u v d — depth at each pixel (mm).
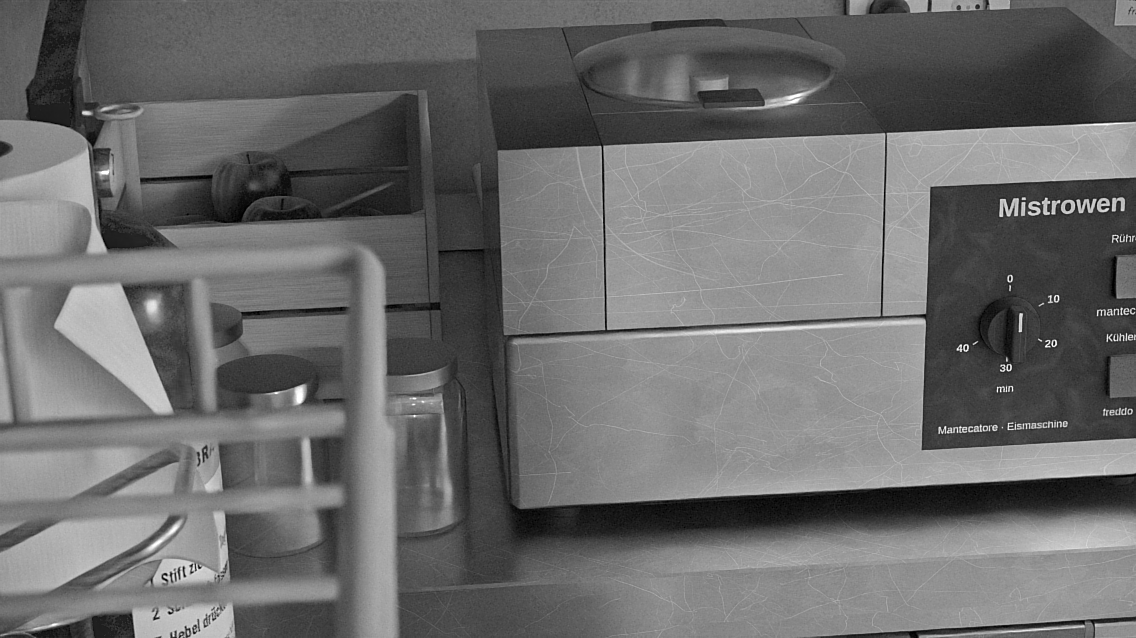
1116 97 1614
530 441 1599
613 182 1537
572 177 1533
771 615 1579
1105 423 1631
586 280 1560
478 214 2215
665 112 1603
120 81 2167
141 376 1039
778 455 1619
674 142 1531
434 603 1554
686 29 1784
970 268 1580
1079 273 1588
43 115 1271
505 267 1552
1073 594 1593
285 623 1550
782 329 1587
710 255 1561
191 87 2175
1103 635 1630
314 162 2161
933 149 1548
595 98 1644
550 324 1569
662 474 1616
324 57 2176
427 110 2083
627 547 1602
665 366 1587
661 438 1607
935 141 1546
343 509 306
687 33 1784
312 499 380
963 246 1574
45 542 1090
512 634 1567
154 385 1050
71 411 1082
